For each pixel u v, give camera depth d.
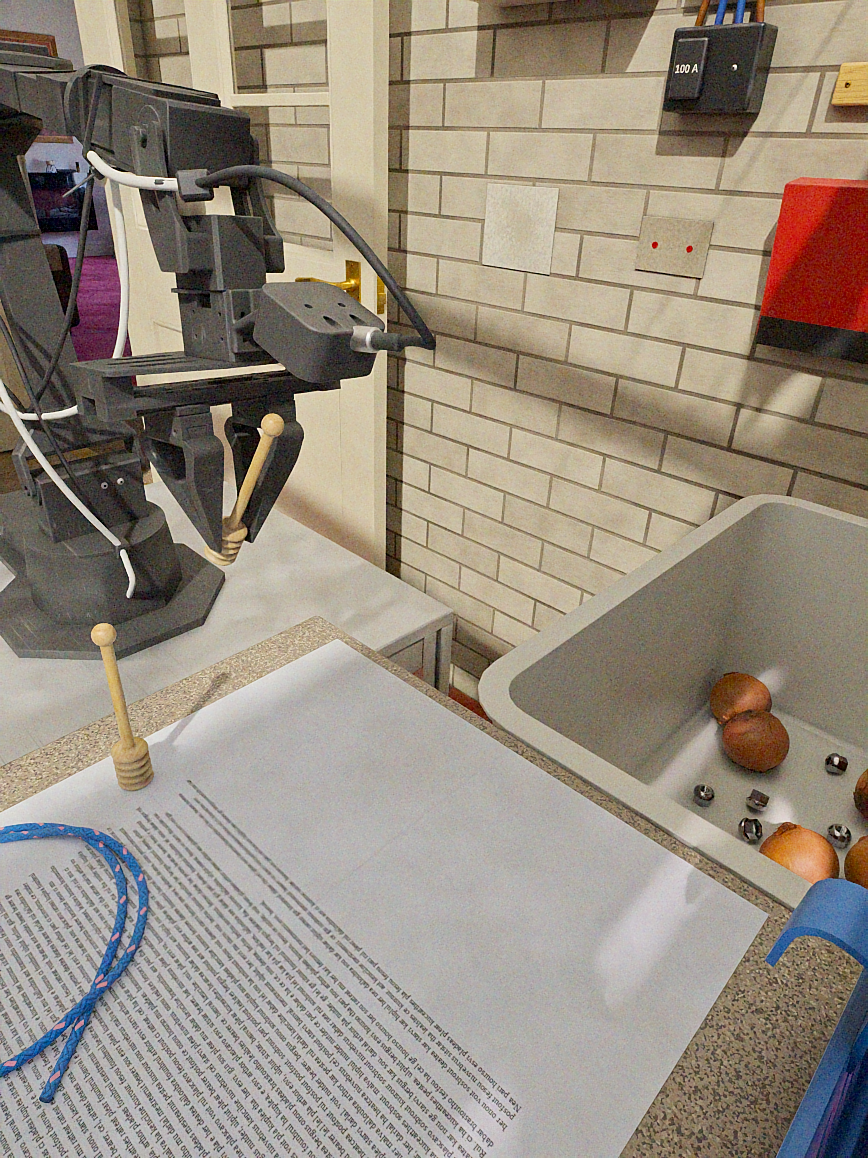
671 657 0.853
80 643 0.648
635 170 1.181
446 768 0.460
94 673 0.627
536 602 1.657
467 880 0.390
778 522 0.925
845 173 0.992
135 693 0.607
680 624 0.838
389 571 1.994
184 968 0.344
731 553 0.887
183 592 0.727
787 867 0.721
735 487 1.247
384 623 0.708
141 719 0.490
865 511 1.120
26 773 0.445
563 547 1.549
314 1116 0.293
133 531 0.677
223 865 0.393
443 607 0.736
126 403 0.360
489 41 1.276
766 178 1.058
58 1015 0.324
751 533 0.918
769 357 1.138
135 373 0.351
